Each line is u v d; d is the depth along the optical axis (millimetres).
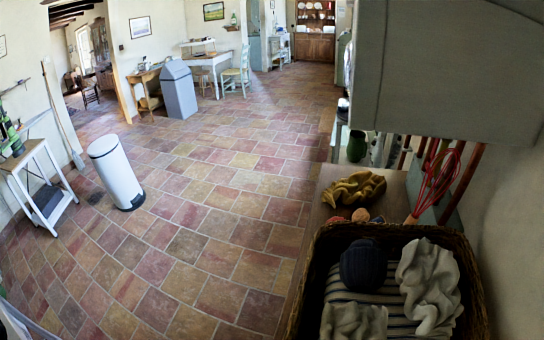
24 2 675
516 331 99
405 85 218
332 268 353
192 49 3955
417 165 587
